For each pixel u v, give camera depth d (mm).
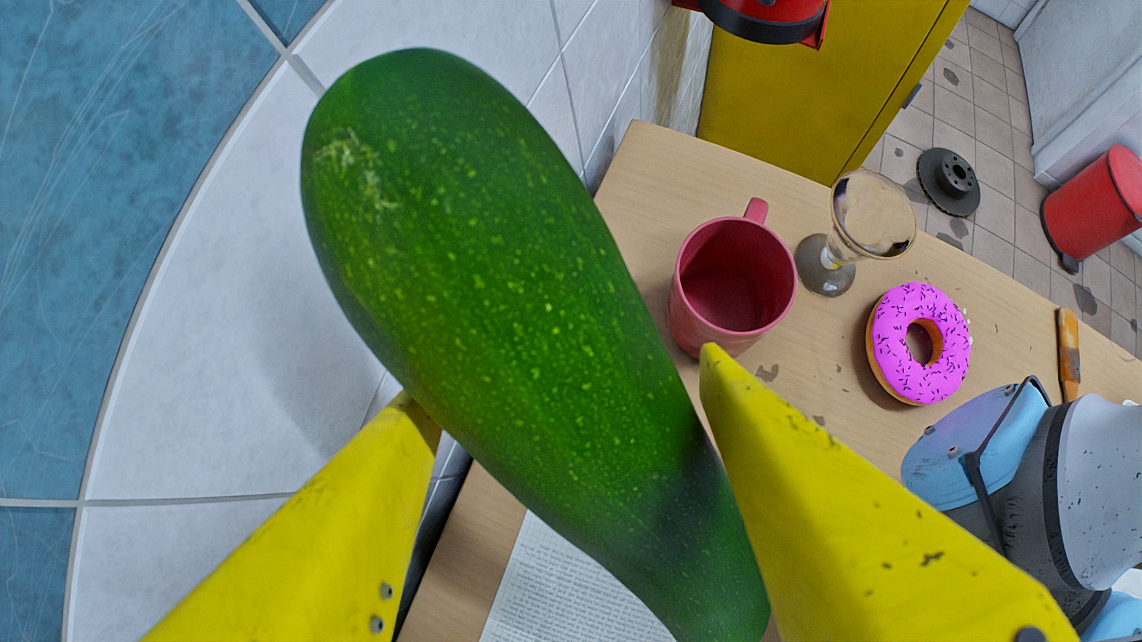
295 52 116
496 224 67
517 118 71
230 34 92
